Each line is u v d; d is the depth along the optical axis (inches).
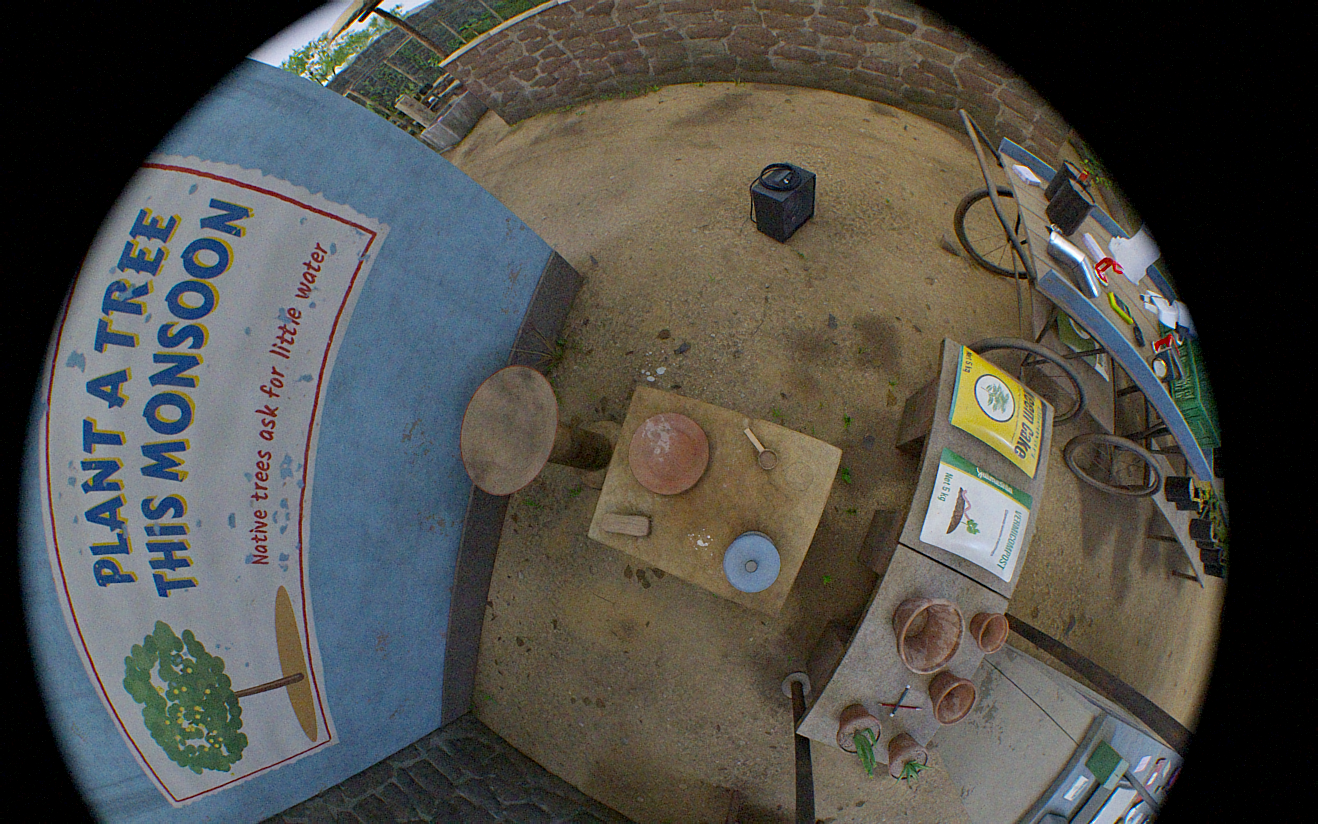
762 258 47.29
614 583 64.30
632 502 37.84
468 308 43.69
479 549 69.43
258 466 24.88
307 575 35.49
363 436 37.97
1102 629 19.30
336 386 31.23
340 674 44.09
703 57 28.50
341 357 30.04
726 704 57.32
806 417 48.50
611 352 60.95
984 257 26.35
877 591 30.73
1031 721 17.90
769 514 32.16
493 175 72.37
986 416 20.83
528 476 36.35
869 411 44.02
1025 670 23.34
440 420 49.34
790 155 39.05
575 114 57.66
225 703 22.26
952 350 23.66
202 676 18.99
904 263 35.92
